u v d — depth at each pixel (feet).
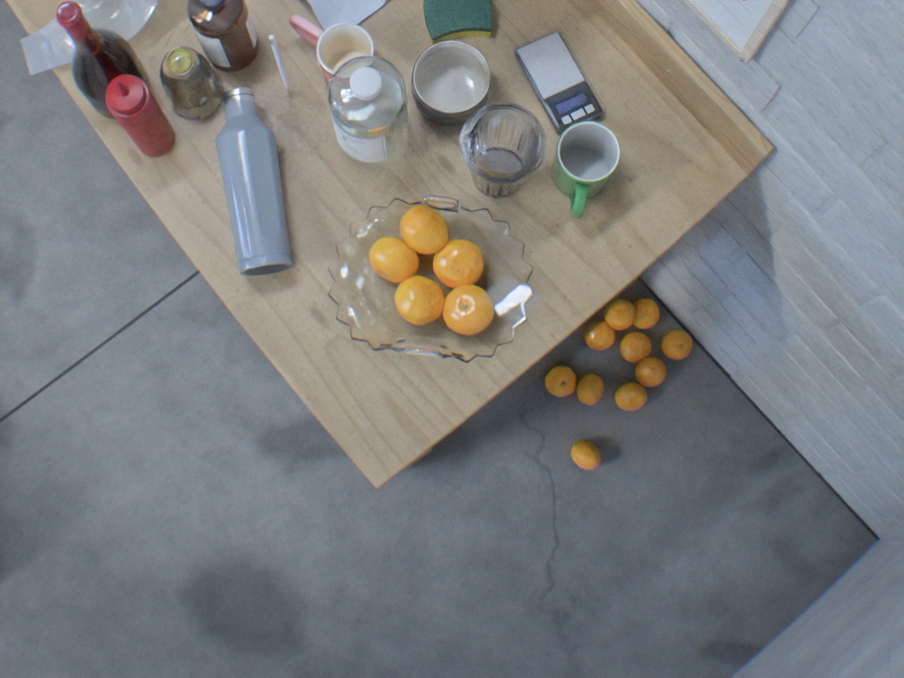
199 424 7.295
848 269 4.949
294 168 5.060
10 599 6.705
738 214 5.643
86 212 7.855
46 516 6.974
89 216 7.844
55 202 7.875
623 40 5.309
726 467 7.232
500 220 4.986
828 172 4.575
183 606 6.774
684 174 5.079
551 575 6.935
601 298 4.855
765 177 5.108
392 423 4.627
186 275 7.703
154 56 5.252
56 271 7.677
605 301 4.851
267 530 7.020
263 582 6.872
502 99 5.205
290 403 7.376
